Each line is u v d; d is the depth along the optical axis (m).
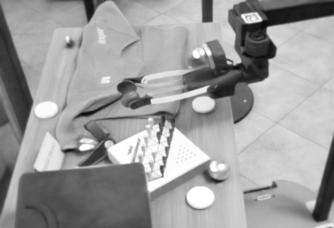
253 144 2.135
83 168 0.921
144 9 2.945
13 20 2.921
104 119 1.207
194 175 1.063
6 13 2.981
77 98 1.178
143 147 1.041
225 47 2.642
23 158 1.127
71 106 1.155
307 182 1.977
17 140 2.212
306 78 2.433
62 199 0.873
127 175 0.908
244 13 1.046
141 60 1.338
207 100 1.222
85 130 1.171
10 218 1.010
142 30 1.428
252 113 2.272
